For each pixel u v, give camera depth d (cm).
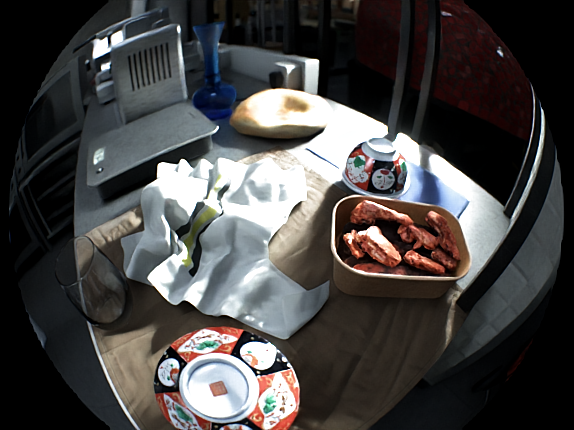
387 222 31.0
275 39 140.6
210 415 13.1
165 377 15.8
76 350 88.6
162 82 54.3
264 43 126.0
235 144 52.1
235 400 14.8
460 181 45.1
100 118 72.7
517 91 71.7
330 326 26.3
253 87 79.0
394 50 108.9
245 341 18.9
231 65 96.0
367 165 36.6
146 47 45.3
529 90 65.9
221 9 281.3
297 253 33.2
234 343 18.5
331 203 39.7
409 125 200.6
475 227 36.2
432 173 45.8
